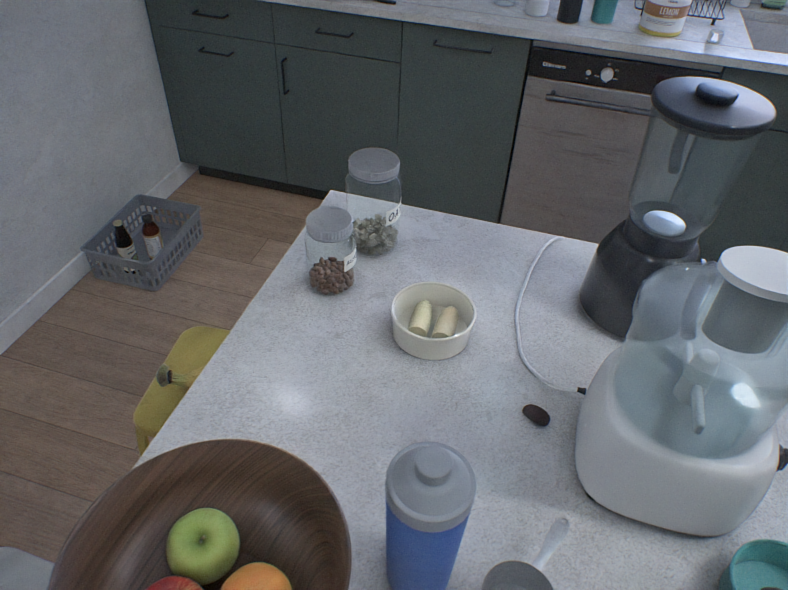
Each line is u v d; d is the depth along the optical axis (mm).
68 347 2131
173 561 625
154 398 1179
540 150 2294
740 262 553
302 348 937
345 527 616
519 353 945
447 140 2394
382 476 780
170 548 628
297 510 696
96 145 2332
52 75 2060
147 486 672
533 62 2094
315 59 2342
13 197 2018
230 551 640
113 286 2370
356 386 886
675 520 706
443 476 531
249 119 2606
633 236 902
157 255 2282
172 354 1263
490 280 1070
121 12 2301
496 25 2035
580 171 2300
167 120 2720
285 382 887
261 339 948
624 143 2183
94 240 2358
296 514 696
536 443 825
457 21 2064
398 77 2289
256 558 688
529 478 785
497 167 2405
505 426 843
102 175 2400
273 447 682
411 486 541
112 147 2419
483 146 2365
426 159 2476
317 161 2640
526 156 2326
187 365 1243
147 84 2536
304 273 1067
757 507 766
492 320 997
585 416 768
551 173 2340
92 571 623
